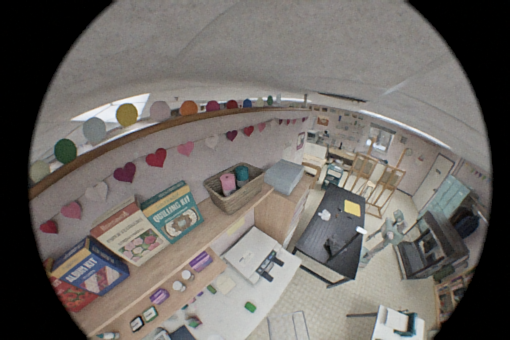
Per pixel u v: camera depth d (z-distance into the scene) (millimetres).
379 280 1206
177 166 465
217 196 496
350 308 1005
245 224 1183
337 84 532
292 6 76
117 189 276
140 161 328
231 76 566
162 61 205
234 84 834
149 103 879
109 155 226
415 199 2541
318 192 3254
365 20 58
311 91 1030
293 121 1151
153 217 322
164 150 383
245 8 84
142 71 210
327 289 1330
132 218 265
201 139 500
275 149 1095
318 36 146
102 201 231
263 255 945
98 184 207
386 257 1501
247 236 1099
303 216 2585
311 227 1553
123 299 176
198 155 532
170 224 387
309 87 822
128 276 251
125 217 244
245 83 822
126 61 121
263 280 896
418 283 815
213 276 596
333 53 204
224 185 554
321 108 4089
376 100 587
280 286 846
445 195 1077
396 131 2602
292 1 66
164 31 93
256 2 72
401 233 978
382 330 355
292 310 1148
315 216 1708
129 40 69
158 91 538
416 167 2455
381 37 74
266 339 834
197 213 486
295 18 104
